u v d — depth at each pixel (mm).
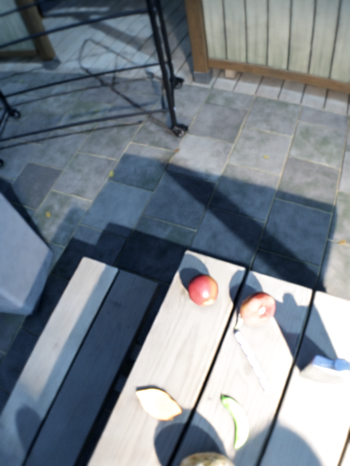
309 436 571
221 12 1776
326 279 1482
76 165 2036
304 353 651
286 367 643
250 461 566
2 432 917
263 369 648
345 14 1476
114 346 1017
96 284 1127
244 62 2024
